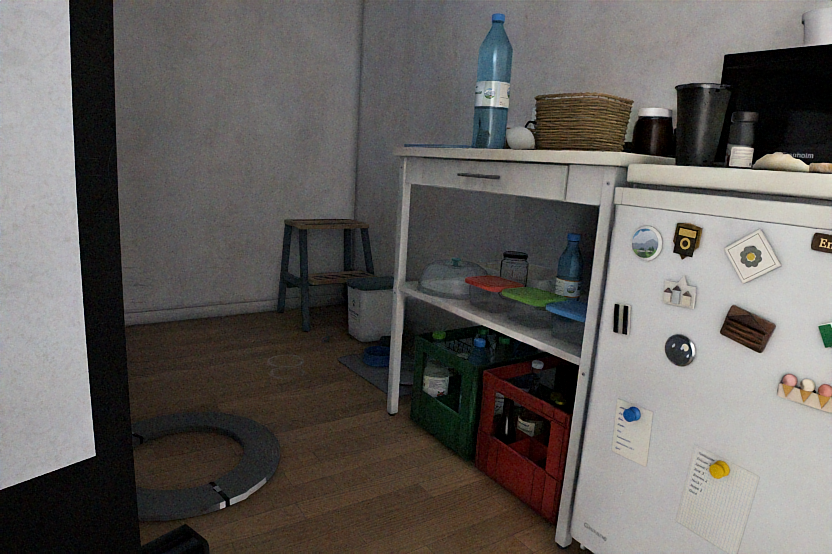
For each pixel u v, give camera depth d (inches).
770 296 29.80
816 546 28.29
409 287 65.62
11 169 26.61
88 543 33.05
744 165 37.10
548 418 49.97
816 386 28.06
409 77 99.97
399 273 66.68
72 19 27.60
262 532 46.94
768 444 30.28
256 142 106.37
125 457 34.26
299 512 50.05
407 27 99.44
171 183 99.24
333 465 58.31
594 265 42.24
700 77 55.34
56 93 27.65
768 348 30.05
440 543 47.02
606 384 39.60
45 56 26.91
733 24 52.07
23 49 26.06
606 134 45.40
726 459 32.39
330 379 81.23
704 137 35.81
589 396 41.38
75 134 28.78
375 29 108.94
